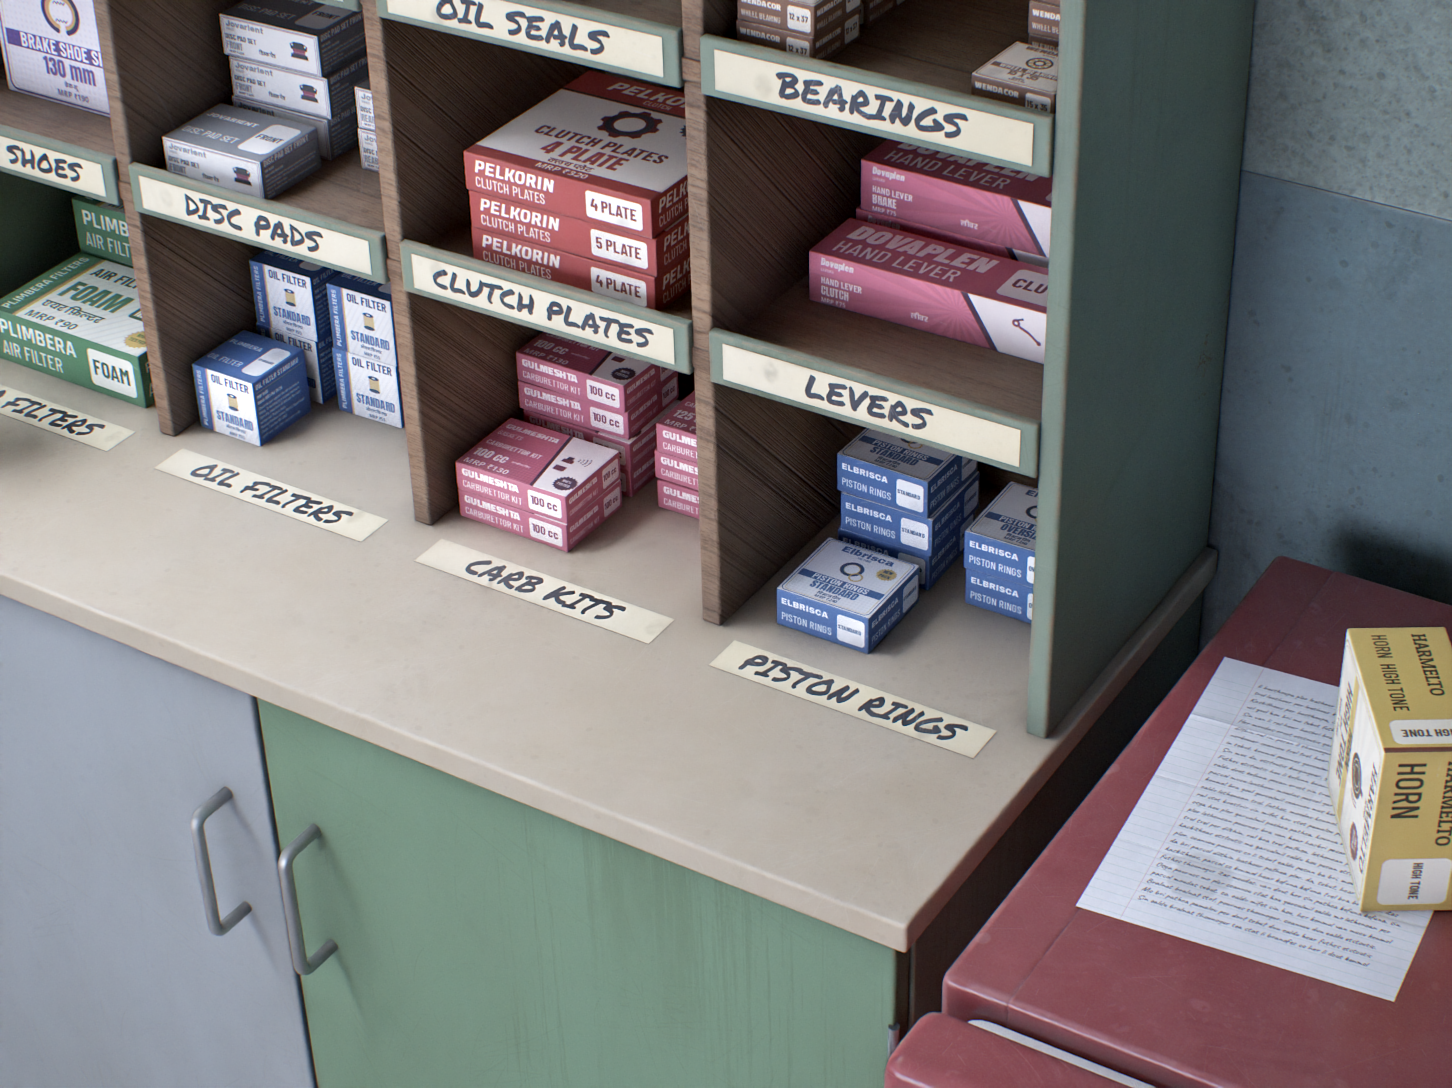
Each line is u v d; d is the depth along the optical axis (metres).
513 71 1.731
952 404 1.505
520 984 1.693
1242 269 1.648
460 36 1.671
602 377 1.784
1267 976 1.339
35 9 1.865
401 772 1.650
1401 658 1.380
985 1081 1.290
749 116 1.545
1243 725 1.507
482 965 1.705
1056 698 1.592
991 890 1.590
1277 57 1.564
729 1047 1.611
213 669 1.690
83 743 1.827
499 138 1.655
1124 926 1.373
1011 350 1.575
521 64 1.736
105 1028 2.007
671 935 1.588
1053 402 1.471
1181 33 1.462
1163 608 1.705
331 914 1.768
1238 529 1.747
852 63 1.478
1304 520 1.715
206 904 1.775
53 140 1.813
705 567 1.680
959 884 1.517
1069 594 1.560
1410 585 1.696
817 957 1.527
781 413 1.687
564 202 1.618
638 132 1.657
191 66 1.805
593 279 1.638
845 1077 1.567
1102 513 1.569
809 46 1.465
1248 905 1.383
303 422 1.915
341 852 1.726
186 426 1.909
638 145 1.642
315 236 1.714
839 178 1.664
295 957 1.749
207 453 1.883
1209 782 1.466
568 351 1.814
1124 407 1.550
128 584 1.752
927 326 1.599
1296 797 1.454
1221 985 1.335
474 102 1.704
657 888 1.573
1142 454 1.600
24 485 1.854
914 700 1.632
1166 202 1.515
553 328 1.641
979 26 1.517
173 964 1.907
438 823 1.655
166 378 1.876
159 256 1.832
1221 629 1.585
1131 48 1.406
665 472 1.796
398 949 1.746
